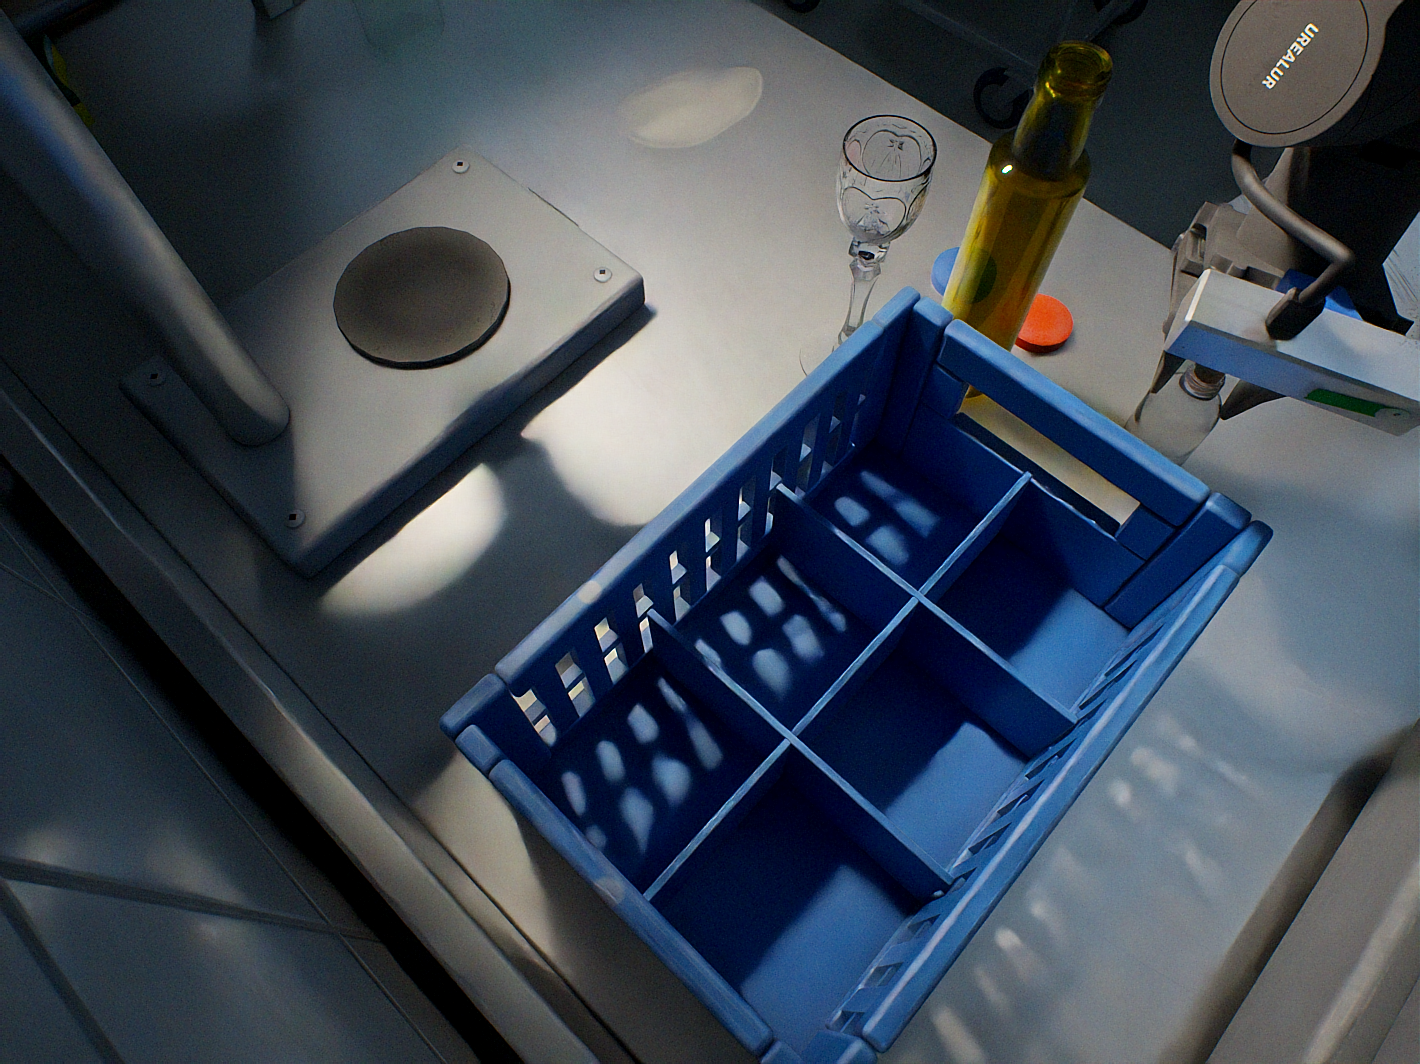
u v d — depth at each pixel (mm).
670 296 640
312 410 565
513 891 473
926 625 463
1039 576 530
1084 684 503
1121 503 568
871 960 444
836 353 446
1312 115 317
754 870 462
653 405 601
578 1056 354
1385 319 380
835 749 488
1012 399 453
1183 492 415
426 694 518
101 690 370
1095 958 459
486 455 585
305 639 533
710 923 452
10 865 203
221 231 667
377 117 717
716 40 754
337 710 515
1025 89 1847
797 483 533
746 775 482
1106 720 368
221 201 680
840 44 2093
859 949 446
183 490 576
